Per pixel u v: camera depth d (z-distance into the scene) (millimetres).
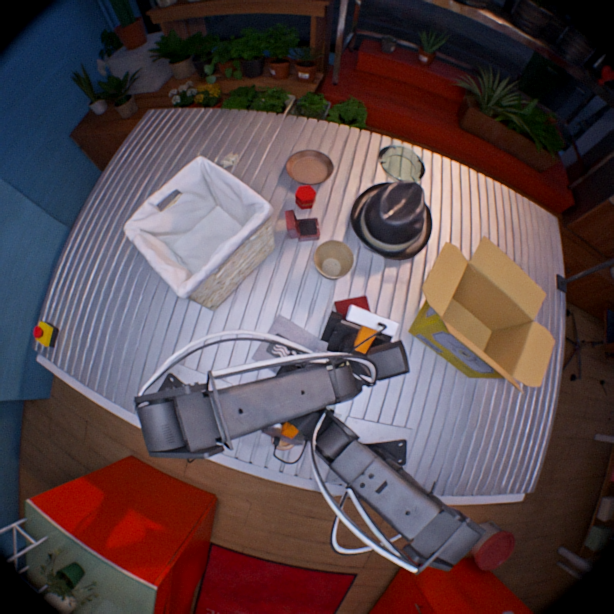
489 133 1019
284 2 742
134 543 670
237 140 844
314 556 1278
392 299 734
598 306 1420
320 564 1260
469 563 1135
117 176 819
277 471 621
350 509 1369
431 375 686
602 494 1065
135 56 1041
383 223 666
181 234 714
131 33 932
